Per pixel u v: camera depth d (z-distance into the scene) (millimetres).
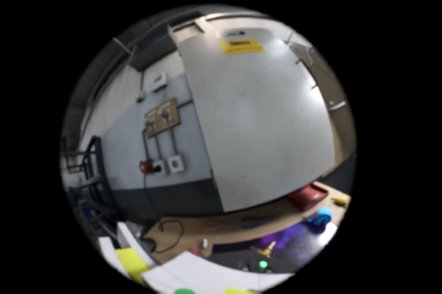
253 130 239
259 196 244
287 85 202
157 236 321
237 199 258
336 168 281
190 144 474
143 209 589
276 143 228
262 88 223
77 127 1520
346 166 235
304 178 209
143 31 508
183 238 311
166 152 504
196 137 466
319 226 110
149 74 514
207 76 252
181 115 475
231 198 261
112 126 629
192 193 488
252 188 248
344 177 241
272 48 188
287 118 215
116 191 675
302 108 198
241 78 233
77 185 2006
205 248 233
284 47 170
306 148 205
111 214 431
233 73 236
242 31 199
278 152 228
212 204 471
